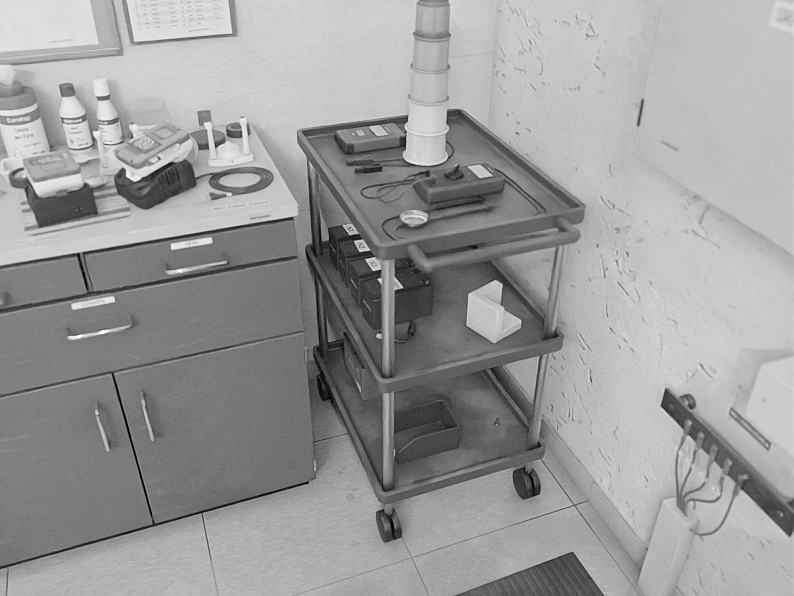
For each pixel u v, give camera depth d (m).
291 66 1.764
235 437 1.697
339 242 1.846
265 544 1.793
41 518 1.621
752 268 1.238
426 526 1.840
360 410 1.954
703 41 1.017
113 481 1.638
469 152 1.720
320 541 1.801
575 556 1.764
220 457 1.713
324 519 1.856
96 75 1.621
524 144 1.876
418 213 1.452
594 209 1.640
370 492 1.929
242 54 1.709
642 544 1.715
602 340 1.713
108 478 1.629
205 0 1.600
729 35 0.972
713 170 1.046
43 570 1.730
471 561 1.756
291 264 1.503
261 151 1.644
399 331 1.677
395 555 1.769
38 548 1.663
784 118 0.916
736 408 1.340
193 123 1.753
